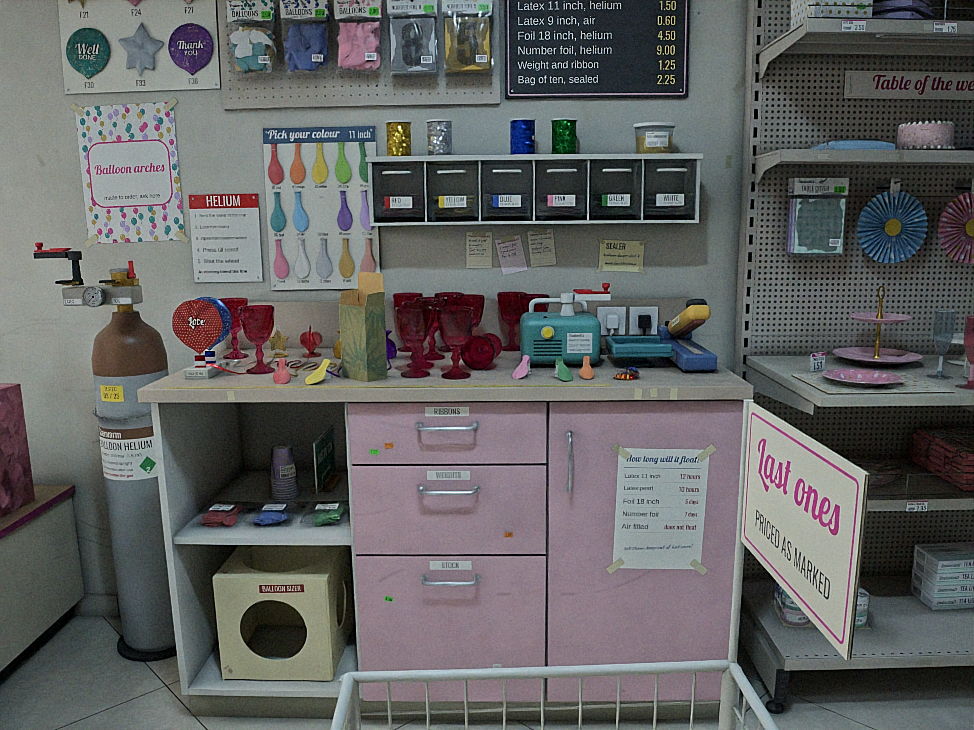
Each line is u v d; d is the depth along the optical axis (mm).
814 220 2074
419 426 1727
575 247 2250
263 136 2198
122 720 1948
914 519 2314
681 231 2236
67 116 2204
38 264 2286
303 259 2257
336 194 2225
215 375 1883
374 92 2161
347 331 1811
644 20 2117
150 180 2233
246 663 1939
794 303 2199
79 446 2390
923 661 1901
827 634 603
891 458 2280
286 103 2171
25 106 2200
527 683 1868
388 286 2280
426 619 1841
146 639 2233
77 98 2194
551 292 2275
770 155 2007
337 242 2251
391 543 1807
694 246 2243
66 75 2174
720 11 2121
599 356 1924
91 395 2358
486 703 1947
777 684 1921
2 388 2132
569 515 1786
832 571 594
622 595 1821
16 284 2298
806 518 641
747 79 2125
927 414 2253
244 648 1931
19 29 2160
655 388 1704
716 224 2230
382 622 1845
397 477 1776
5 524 2069
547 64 2143
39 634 2214
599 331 1910
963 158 1913
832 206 2066
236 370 1946
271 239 2252
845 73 2076
